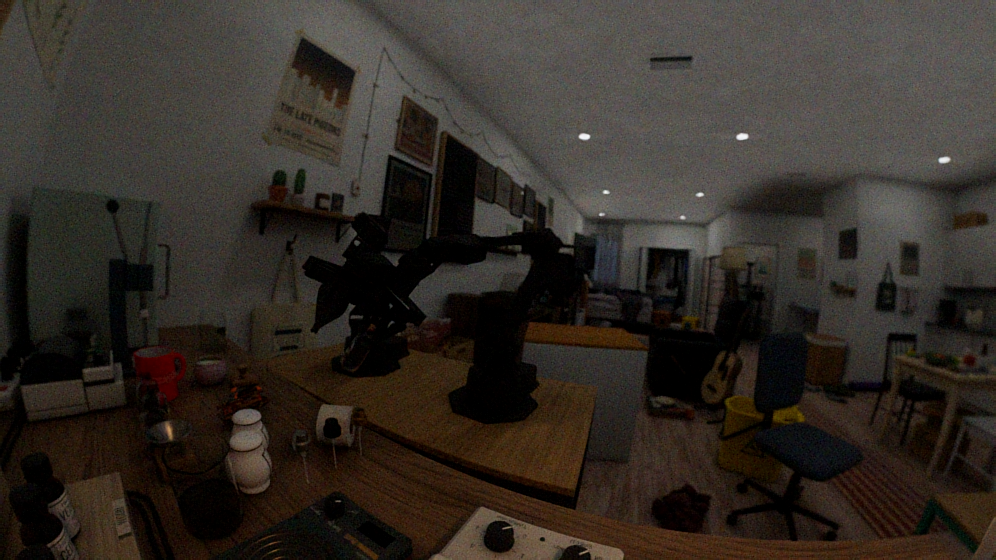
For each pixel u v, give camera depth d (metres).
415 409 0.617
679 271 7.528
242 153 0.970
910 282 2.018
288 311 1.211
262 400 0.439
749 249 6.538
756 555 0.200
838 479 1.063
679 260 7.546
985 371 0.604
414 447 0.498
